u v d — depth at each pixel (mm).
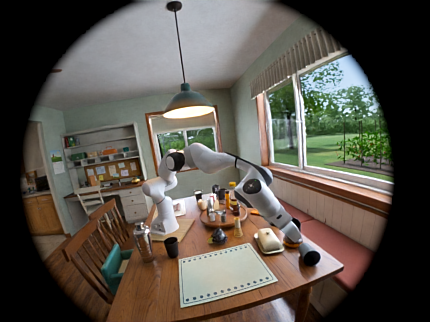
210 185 3737
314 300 1076
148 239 819
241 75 2769
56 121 2745
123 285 687
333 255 1037
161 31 1353
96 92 2474
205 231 1086
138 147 3110
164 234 1082
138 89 2748
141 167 3422
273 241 792
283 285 592
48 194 2651
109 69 1855
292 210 1817
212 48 1792
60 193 2665
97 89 2367
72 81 1881
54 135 2669
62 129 2925
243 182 662
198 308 550
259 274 665
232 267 731
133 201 2964
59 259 2039
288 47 1517
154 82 2569
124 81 2307
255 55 2064
